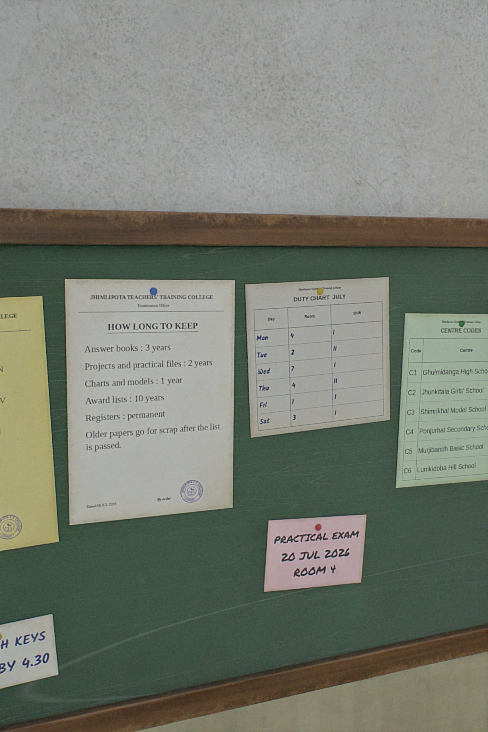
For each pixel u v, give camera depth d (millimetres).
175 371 912
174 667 962
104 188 871
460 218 1020
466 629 1122
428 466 1063
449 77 1017
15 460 857
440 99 1016
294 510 996
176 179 900
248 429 957
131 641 936
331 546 1022
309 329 970
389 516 1051
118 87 863
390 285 1006
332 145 968
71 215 835
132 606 931
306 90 946
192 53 889
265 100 928
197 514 947
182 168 901
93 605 913
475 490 1100
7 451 852
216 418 939
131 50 863
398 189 1010
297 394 975
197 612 964
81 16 839
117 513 908
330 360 986
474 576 1119
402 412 1037
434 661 1097
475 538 1111
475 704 1172
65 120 847
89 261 860
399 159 1005
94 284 864
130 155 877
